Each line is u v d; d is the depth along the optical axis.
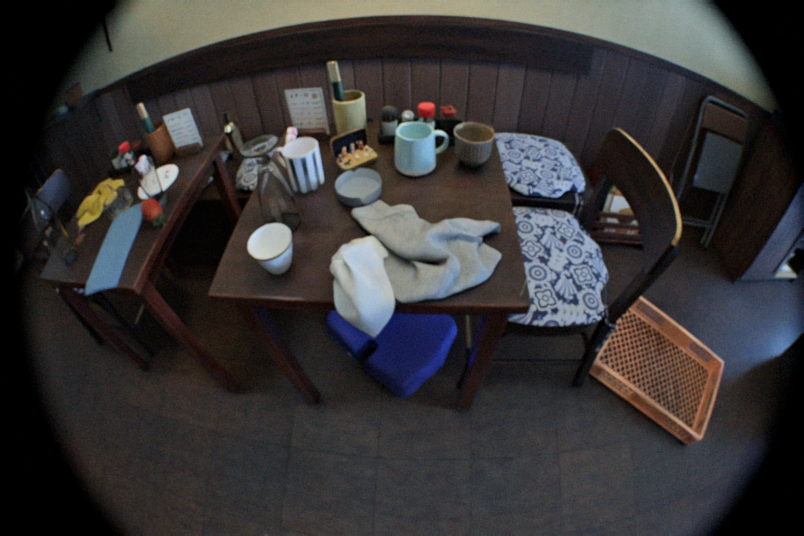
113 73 1.056
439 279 0.601
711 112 1.101
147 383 1.183
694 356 1.214
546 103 1.293
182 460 1.003
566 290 0.886
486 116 1.369
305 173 0.757
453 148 0.896
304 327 1.381
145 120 0.830
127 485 0.880
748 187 1.270
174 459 0.999
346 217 0.743
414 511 0.960
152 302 0.732
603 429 1.091
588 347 0.992
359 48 1.138
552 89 1.239
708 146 1.191
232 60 1.131
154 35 0.973
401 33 1.091
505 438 1.106
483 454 1.076
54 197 0.907
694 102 1.127
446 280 0.601
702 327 1.313
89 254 0.703
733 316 1.331
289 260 0.641
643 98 1.186
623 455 1.017
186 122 0.873
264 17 1.021
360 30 1.080
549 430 1.112
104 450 0.948
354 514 0.950
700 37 0.870
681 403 1.104
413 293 0.602
